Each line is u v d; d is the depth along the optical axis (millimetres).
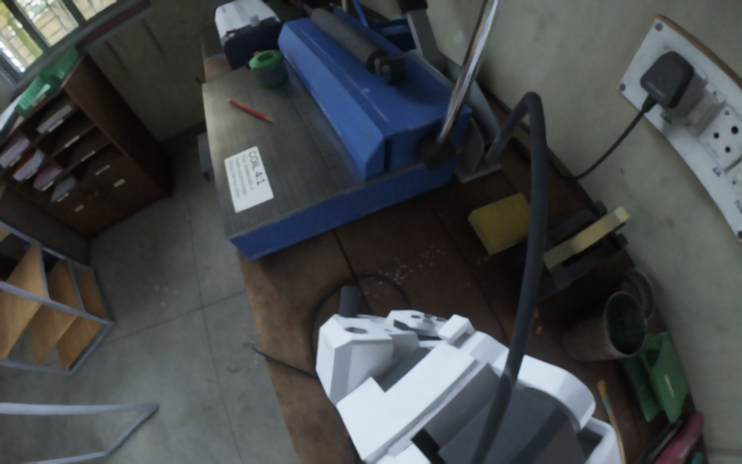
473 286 325
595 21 194
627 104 213
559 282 236
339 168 329
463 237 355
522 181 374
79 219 1398
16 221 1001
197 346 1173
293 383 316
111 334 1274
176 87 1376
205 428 1009
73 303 1099
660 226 220
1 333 852
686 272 186
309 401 304
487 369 75
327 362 121
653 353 191
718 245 132
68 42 865
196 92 1458
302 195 321
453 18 455
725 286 125
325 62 337
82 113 1094
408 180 337
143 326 1261
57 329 1054
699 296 166
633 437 183
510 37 353
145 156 1399
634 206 258
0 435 1070
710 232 142
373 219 391
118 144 1136
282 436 958
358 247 377
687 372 181
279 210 317
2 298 948
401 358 111
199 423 1021
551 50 291
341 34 304
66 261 1249
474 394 74
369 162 286
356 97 292
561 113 335
